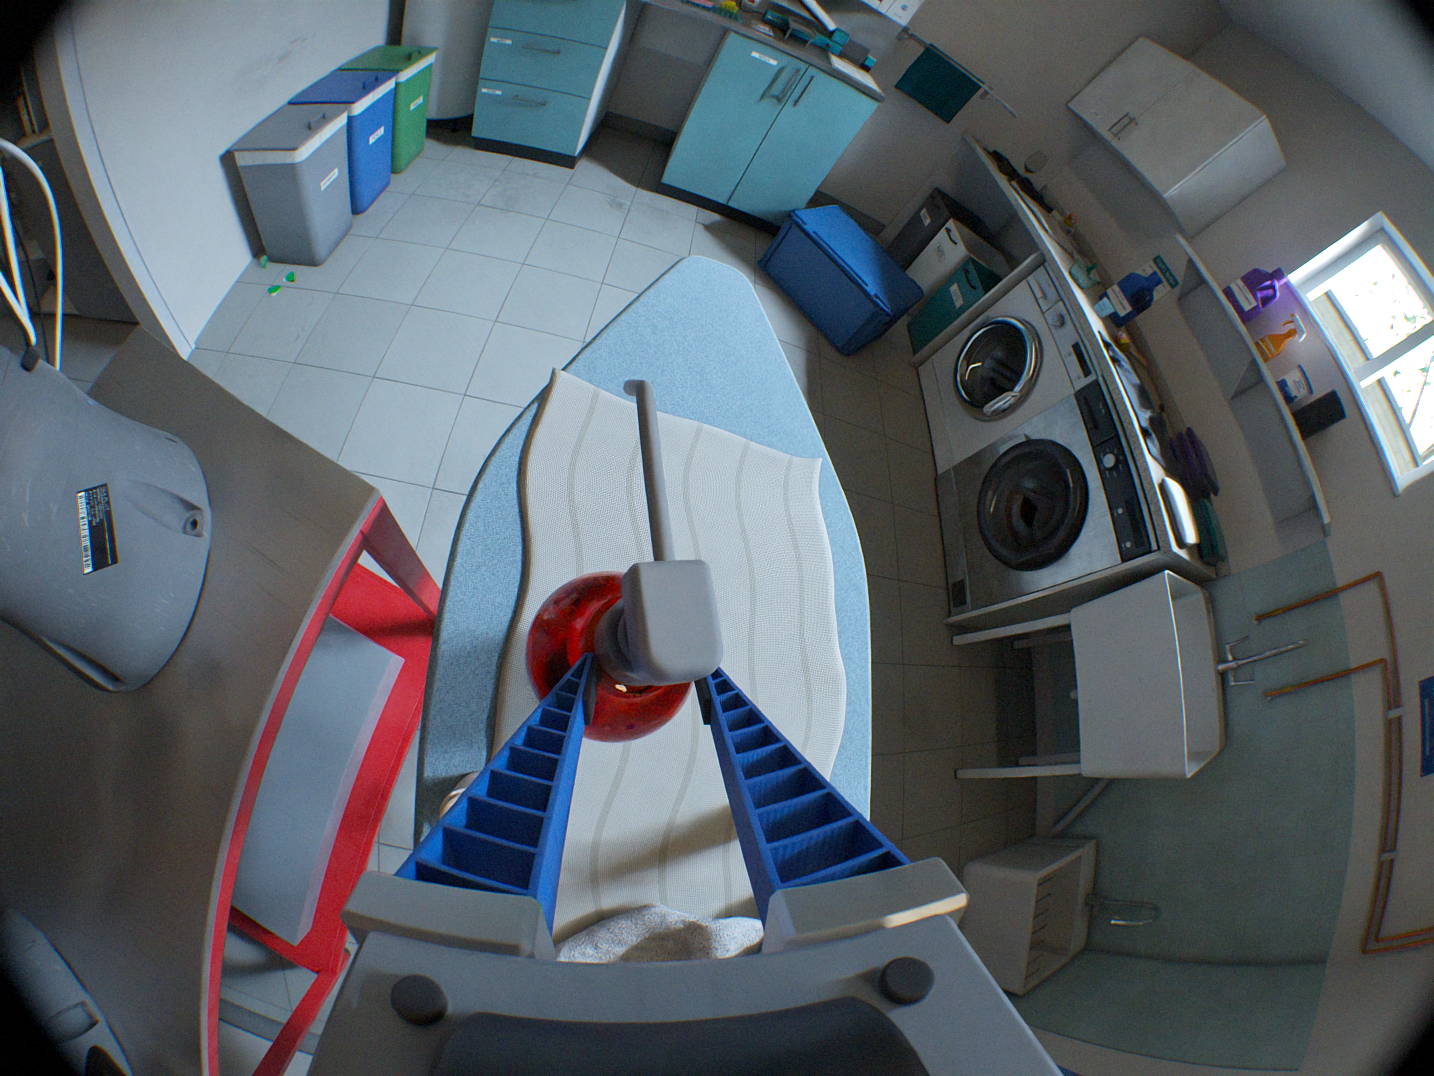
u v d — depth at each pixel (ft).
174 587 0.651
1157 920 3.008
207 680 0.699
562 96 4.419
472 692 0.963
